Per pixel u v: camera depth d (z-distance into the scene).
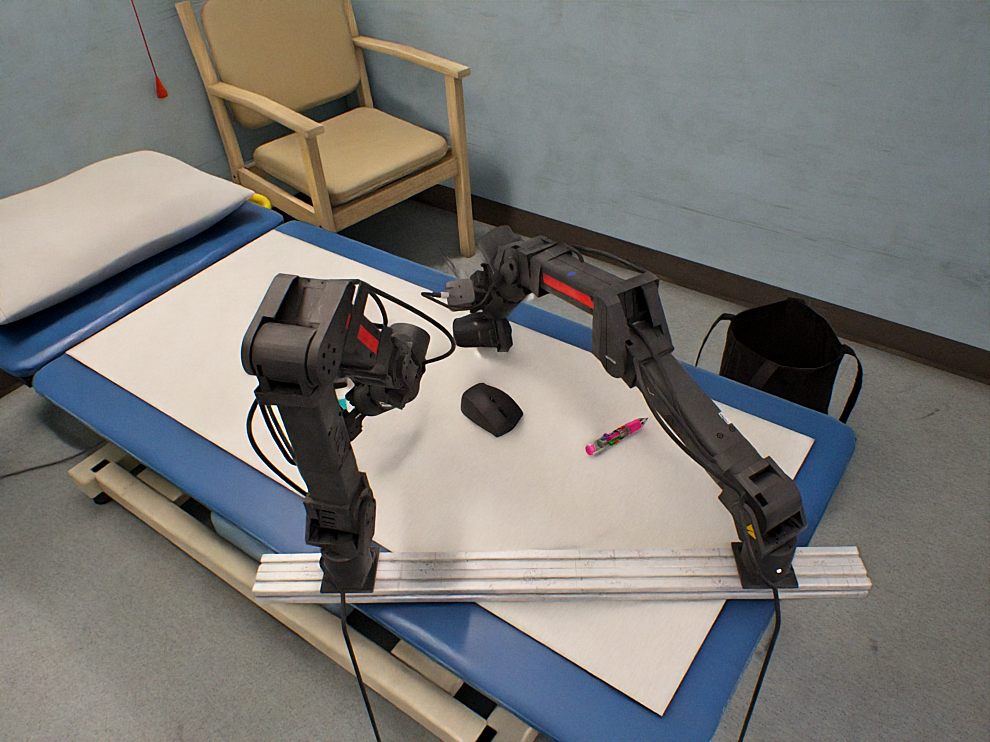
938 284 2.133
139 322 1.569
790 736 1.490
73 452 2.179
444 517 1.152
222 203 1.804
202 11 2.340
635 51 2.281
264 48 2.479
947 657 1.593
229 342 1.503
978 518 1.851
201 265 1.746
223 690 1.621
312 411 0.835
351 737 1.532
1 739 1.566
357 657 1.542
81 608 1.790
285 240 1.785
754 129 2.198
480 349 1.447
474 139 2.833
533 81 2.546
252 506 1.199
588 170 2.611
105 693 1.629
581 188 2.670
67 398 1.415
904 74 1.902
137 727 1.570
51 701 1.622
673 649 0.974
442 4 2.591
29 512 2.019
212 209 1.790
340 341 0.828
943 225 2.041
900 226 2.107
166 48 2.430
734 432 0.992
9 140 2.153
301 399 0.813
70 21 2.176
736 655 0.975
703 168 2.358
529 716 0.934
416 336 1.127
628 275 2.700
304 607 1.635
